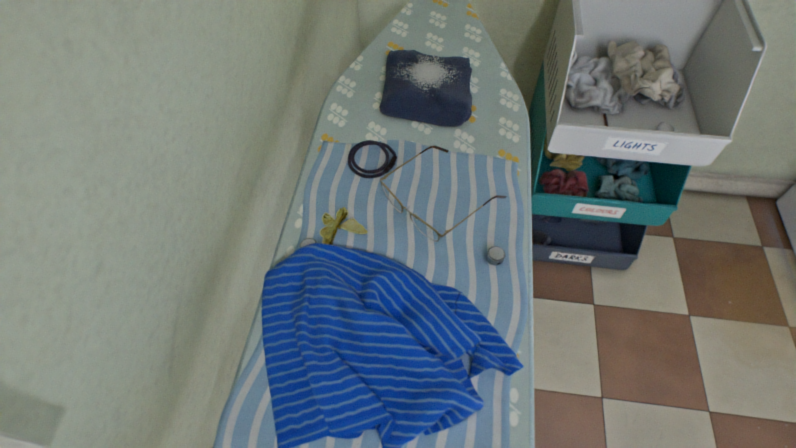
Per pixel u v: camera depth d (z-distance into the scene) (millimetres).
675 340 1514
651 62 1274
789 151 1631
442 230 707
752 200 1807
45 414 395
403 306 627
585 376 1457
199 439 680
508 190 745
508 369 575
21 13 336
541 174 1529
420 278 647
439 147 765
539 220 1759
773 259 1667
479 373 579
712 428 1369
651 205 1342
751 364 1468
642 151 1184
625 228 1688
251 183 769
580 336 1527
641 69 1261
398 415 558
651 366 1470
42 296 379
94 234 429
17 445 329
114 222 454
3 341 349
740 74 1099
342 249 670
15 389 364
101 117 422
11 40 331
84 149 407
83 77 397
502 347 602
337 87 883
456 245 693
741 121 1555
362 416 553
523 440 548
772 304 1575
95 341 445
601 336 1526
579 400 1419
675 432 1365
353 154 783
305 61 975
